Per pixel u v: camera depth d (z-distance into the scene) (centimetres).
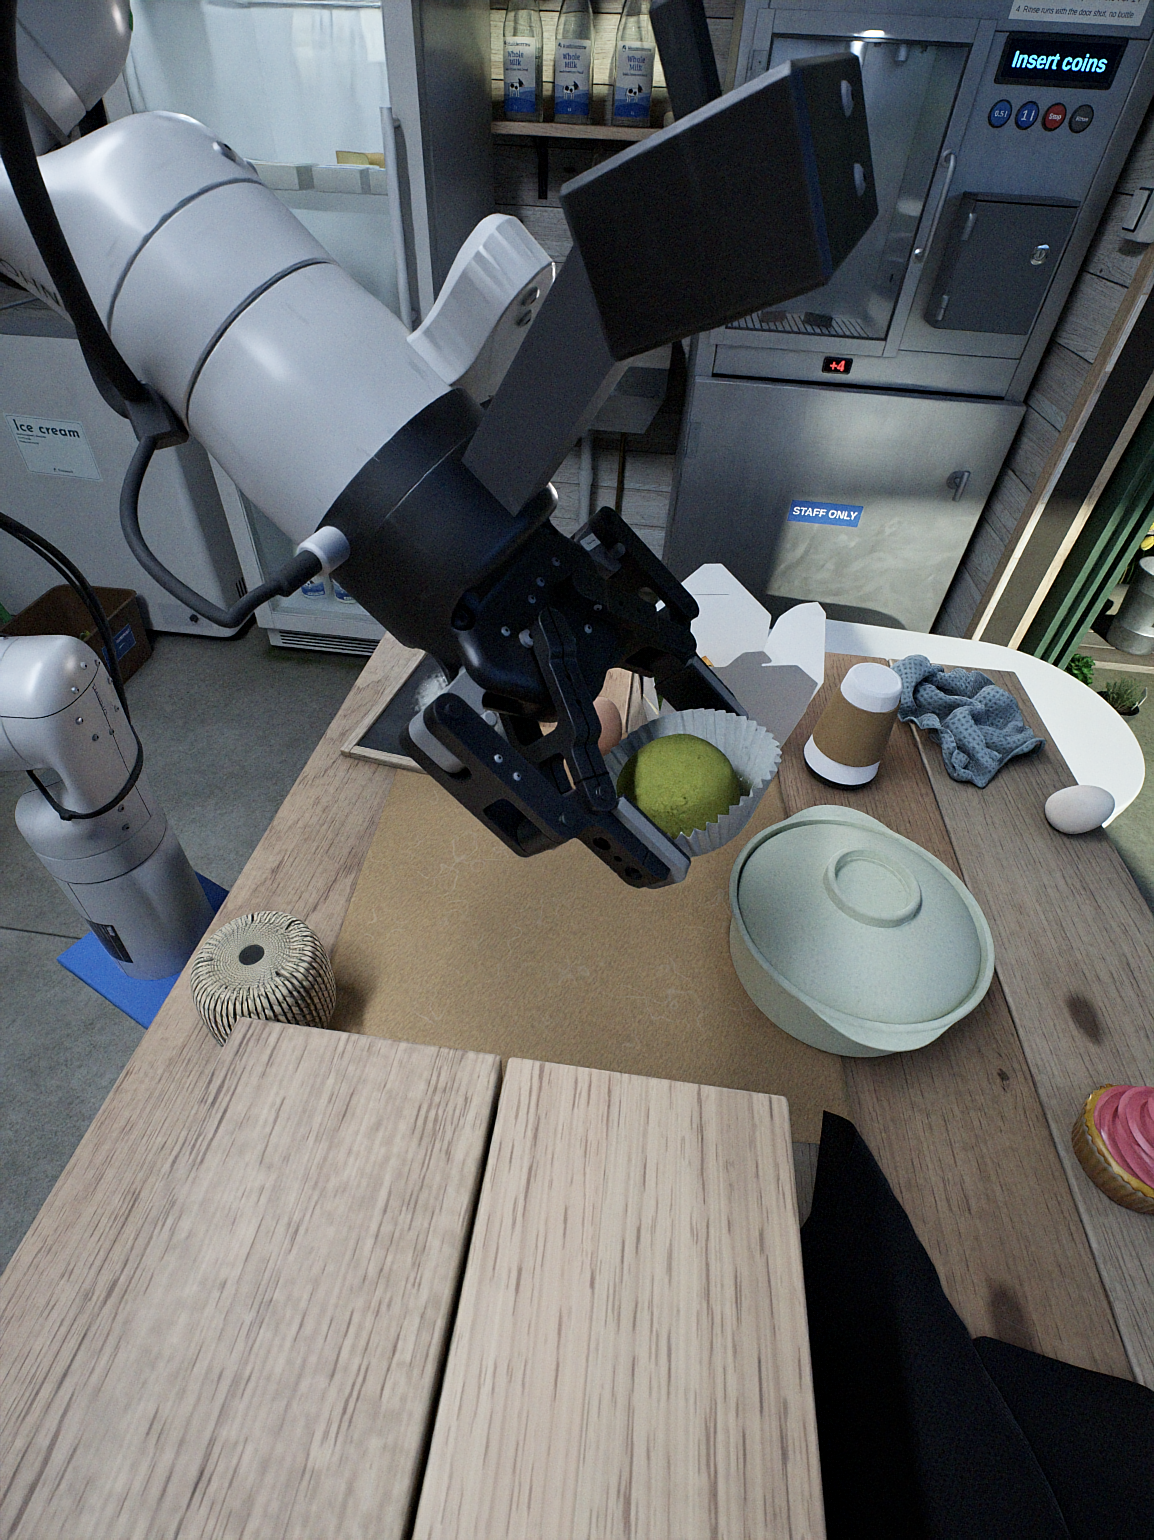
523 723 25.2
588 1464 17.4
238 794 172.3
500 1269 20.4
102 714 50.0
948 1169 40.4
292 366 19.3
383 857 55.5
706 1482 17.3
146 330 19.3
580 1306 19.8
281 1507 16.7
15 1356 32.8
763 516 164.6
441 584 21.3
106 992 63.9
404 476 20.3
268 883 53.3
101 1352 18.6
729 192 12.3
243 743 185.9
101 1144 39.7
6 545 202.2
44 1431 17.5
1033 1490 28.3
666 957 49.8
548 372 17.8
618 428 196.8
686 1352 19.1
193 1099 41.7
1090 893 55.6
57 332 161.2
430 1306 19.7
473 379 22.5
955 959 40.6
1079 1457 31.3
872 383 146.9
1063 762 67.1
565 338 17.0
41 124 20.3
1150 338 121.0
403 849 56.2
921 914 41.7
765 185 12.0
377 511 20.5
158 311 19.0
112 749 51.5
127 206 18.1
